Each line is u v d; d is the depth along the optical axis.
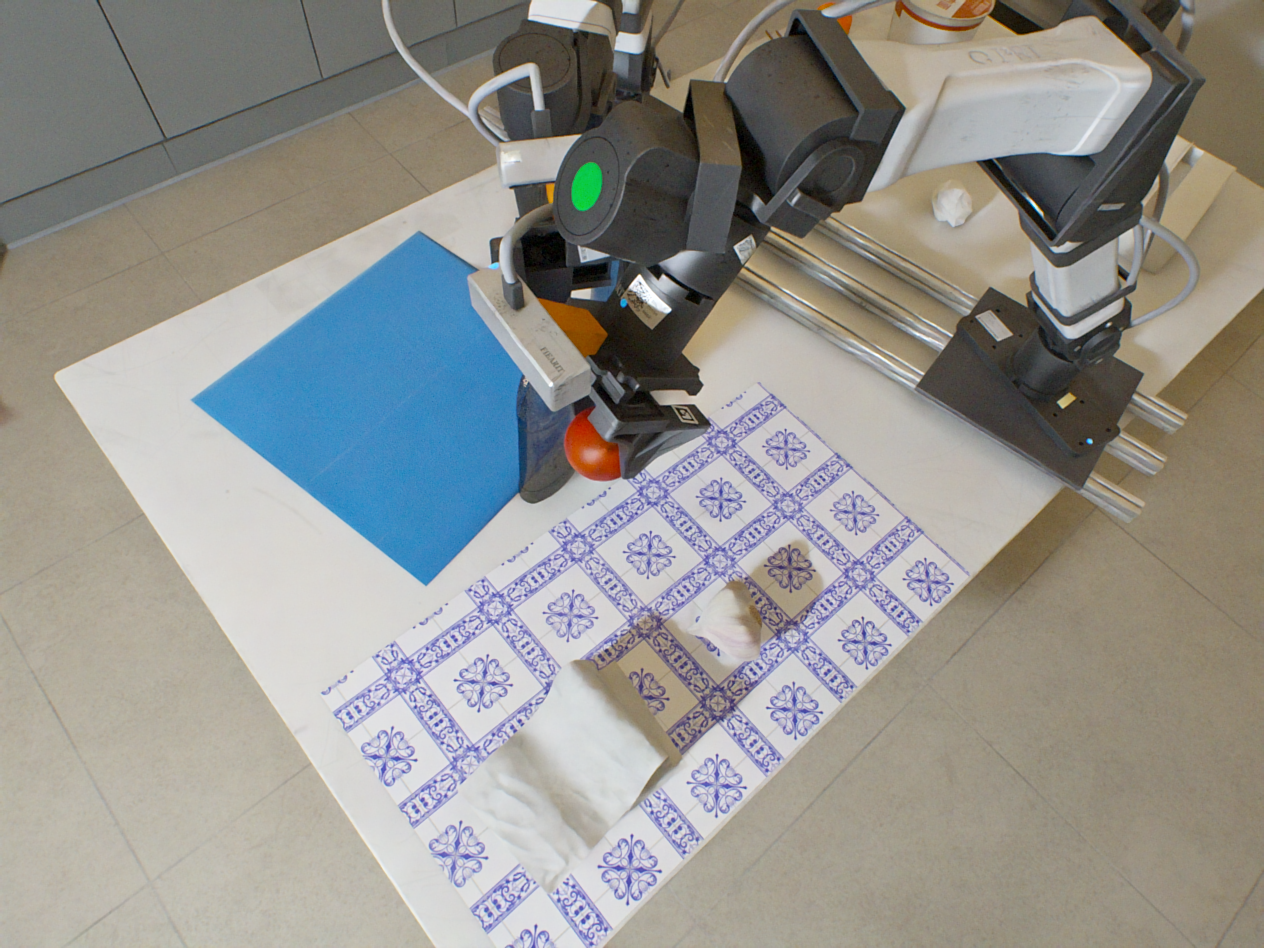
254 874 1.237
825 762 1.402
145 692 1.353
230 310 0.855
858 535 0.790
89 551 1.464
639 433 0.494
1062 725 1.475
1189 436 1.839
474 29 2.198
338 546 0.735
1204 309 0.995
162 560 1.468
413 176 2.017
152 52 1.644
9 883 1.202
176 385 0.803
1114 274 0.673
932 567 0.780
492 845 0.624
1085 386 0.880
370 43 1.952
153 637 1.399
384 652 0.690
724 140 0.401
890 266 0.969
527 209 0.591
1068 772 1.433
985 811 1.386
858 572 0.770
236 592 0.705
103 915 1.193
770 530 0.783
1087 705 1.498
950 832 1.364
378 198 1.968
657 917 1.260
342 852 1.263
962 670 1.509
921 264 0.958
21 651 1.367
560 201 0.414
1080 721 1.482
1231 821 1.417
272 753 1.325
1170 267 1.027
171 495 0.744
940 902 1.309
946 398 0.853
